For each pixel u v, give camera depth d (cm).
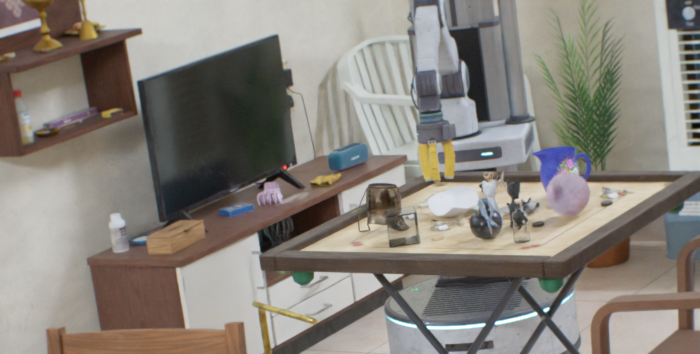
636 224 489.5
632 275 697.5
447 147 542.4
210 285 611.6
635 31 718.2
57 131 589.6
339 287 670.6
